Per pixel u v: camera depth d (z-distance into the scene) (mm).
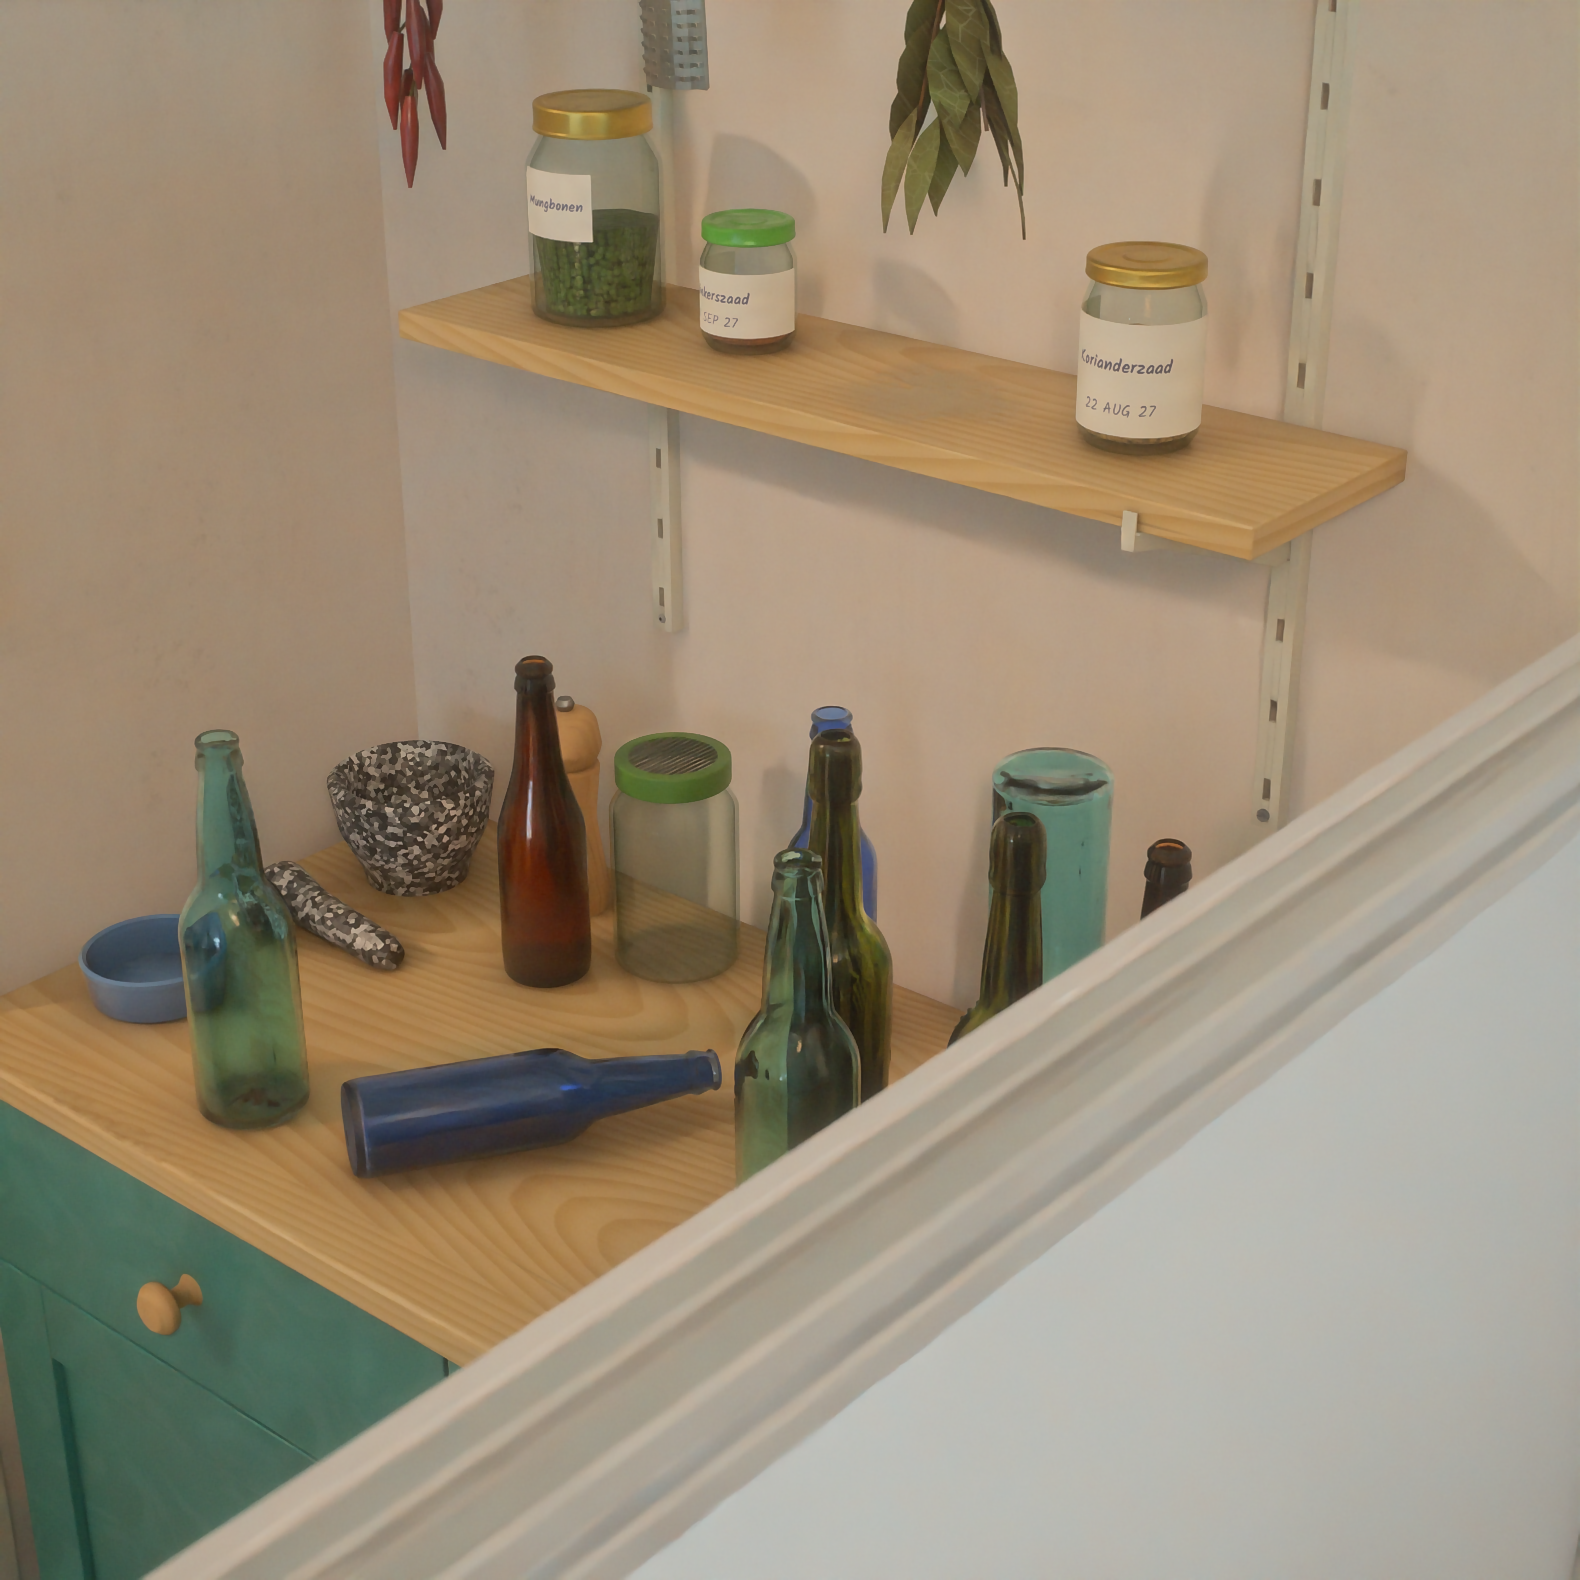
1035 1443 433
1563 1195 604
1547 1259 608
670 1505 318
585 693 1939
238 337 1837
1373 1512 566
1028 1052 386
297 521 1926
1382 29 1364
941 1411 405
